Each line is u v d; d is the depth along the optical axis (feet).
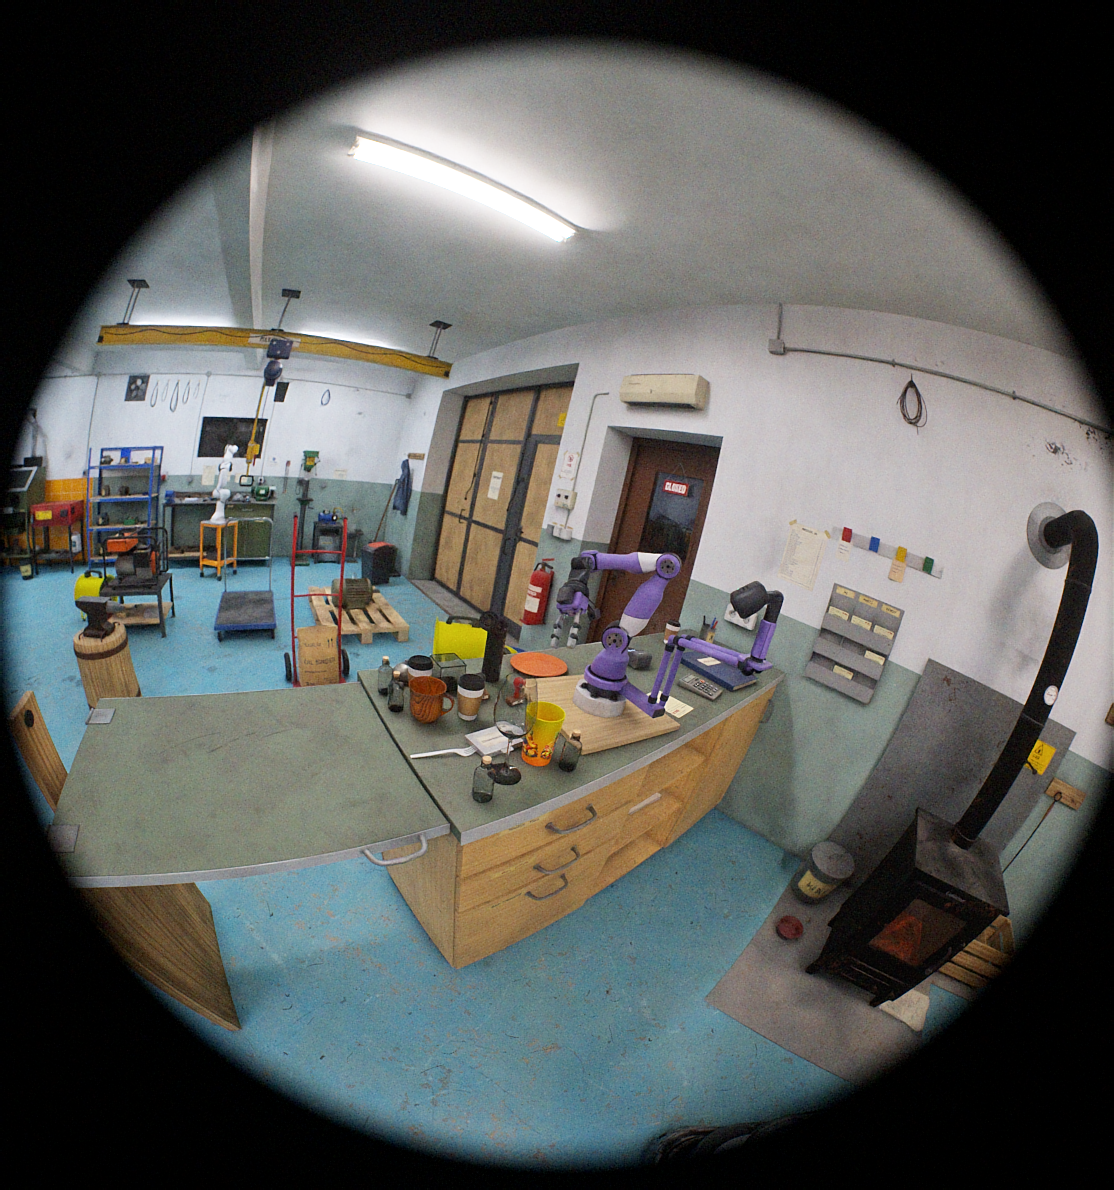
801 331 5.029
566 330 9.394
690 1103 1.338
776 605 2.260
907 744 4.152
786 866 5.167
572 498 9.262
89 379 5.313
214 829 1.226
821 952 2.940
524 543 12.906
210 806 1.341
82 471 6.643
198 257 3.266
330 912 3.072
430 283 7.017
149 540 9.723
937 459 3.733
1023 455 2.519
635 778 3.269
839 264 3.241
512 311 8.673
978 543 3.370
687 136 1.908
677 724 3.568
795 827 5.516
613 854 5.031
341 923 2.992
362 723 2.662
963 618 3.623
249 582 12.002
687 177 2.675
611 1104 1.408
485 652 3.701
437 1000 2.439
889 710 4.521
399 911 3.508
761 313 5.512
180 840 1.024
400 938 3.120
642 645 5.740
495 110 1.759
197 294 4.779
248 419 12.797
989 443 2.963
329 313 8.365
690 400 6.590
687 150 2.154
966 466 3.361
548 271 6.250
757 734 6.263
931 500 3.922
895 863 2.906
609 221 4.149
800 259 3.595
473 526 15.195
